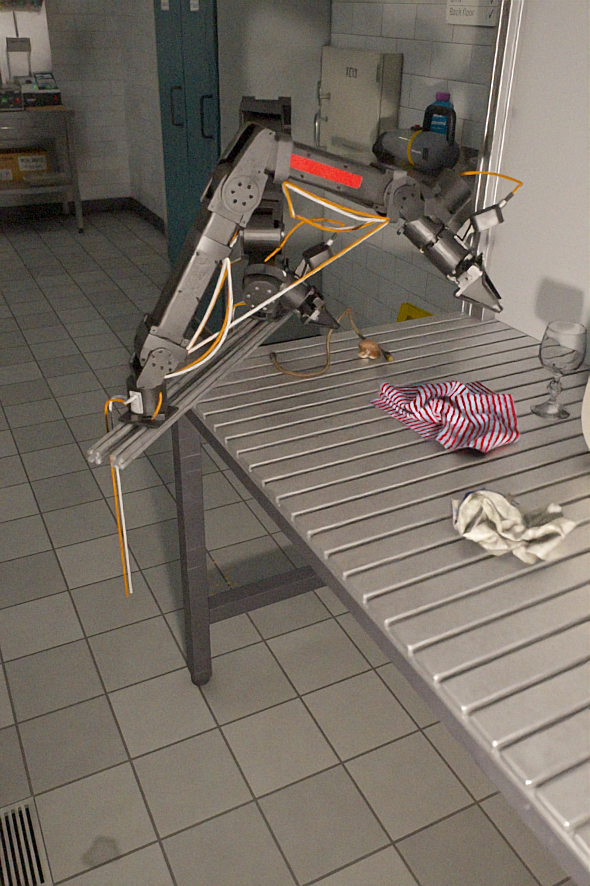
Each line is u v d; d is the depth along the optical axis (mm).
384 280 2914
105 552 2244
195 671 1783
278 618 2018
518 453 1193
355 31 2746
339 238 3152
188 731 1701
